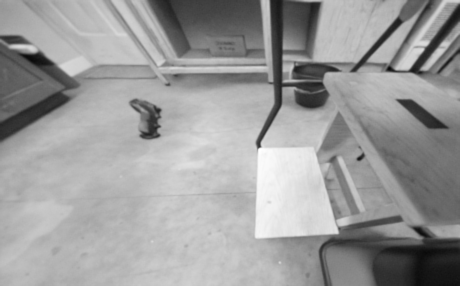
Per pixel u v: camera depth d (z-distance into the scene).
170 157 0.712
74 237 0.484
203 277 0.427
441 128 0.155
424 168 0.120
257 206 0.332
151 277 0.424
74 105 0.981
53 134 0.797
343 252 0.298
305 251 0.474
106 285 0.411
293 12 1.271
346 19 1.081
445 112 0.176
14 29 0.999
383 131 0.150
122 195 0.582
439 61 1.442
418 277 0.131
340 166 0.431
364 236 0.507
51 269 0.430
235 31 1.367
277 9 0.233
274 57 0.295
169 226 0.513
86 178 0.627
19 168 0.652
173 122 0.888
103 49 1.323
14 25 1.000
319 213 0.325
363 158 0.704
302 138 0.823
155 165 0.680
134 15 0.951
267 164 0.409
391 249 0.184
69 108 0.957
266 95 1.130
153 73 1.332
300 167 0.405
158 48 1.117
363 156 0.689
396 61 1.406
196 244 0.480
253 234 0.503
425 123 0.160
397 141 0.141
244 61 1.251
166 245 0.476
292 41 1.459
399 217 0.185
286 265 0.450
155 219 0.527
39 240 0.476
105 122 0.873
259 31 1.376
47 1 1.054
